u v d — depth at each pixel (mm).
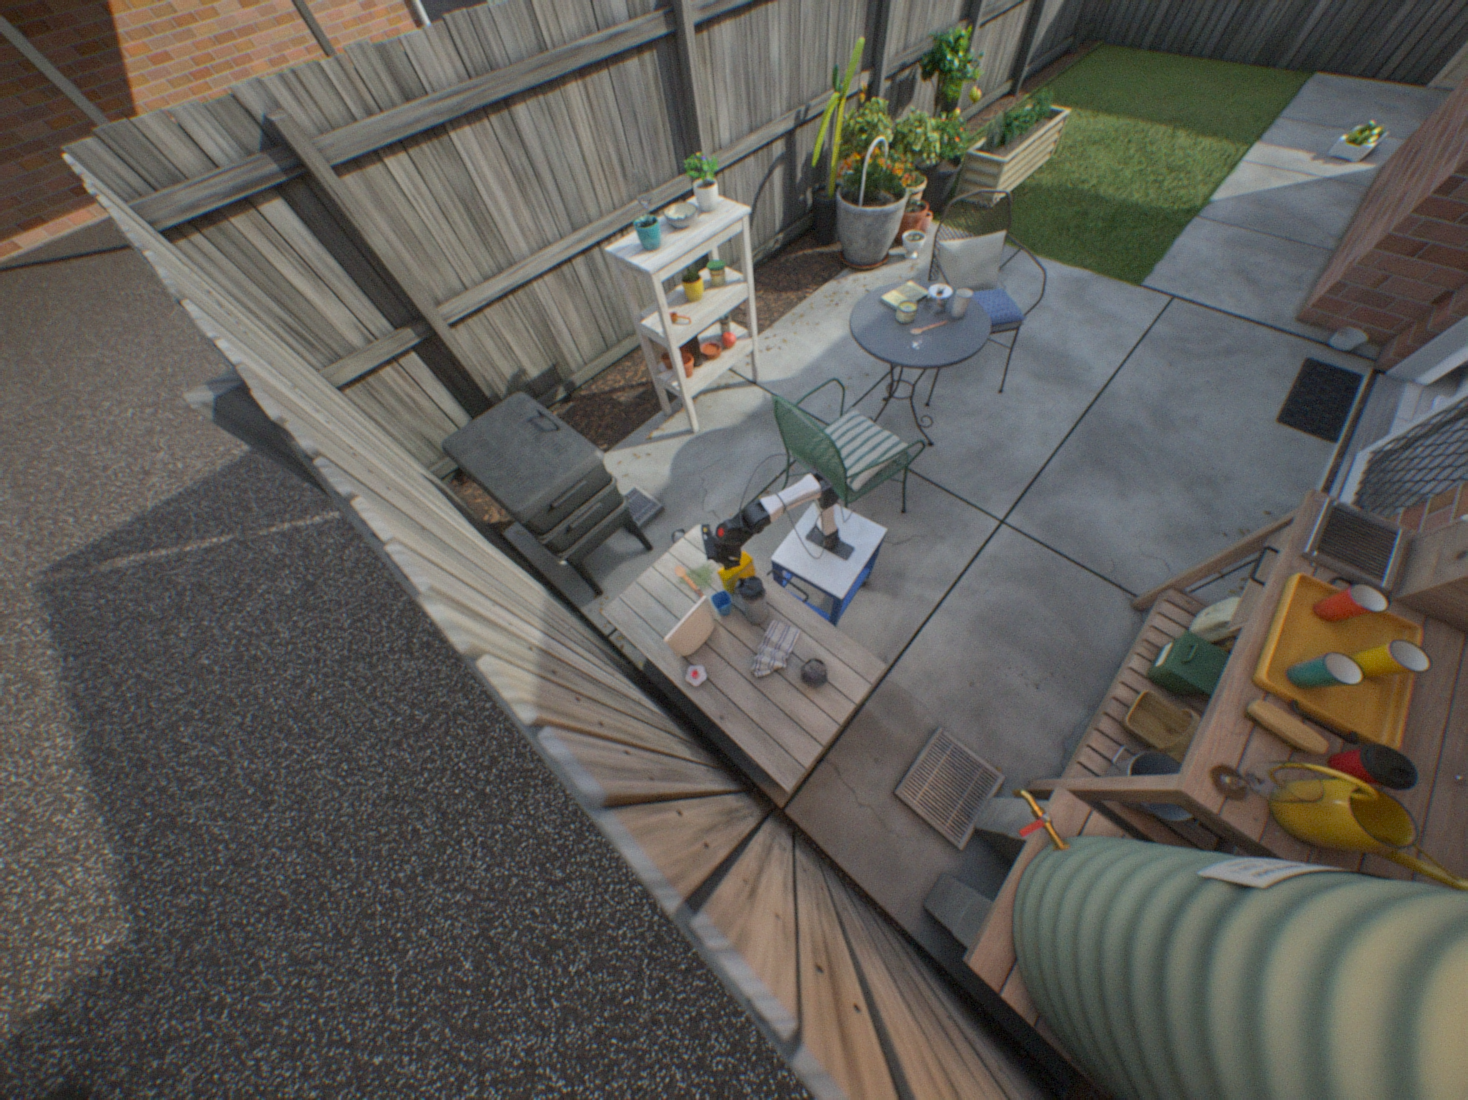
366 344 2033
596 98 2147
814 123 3190
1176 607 1801
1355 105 4269
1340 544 1245
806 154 3302
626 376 3051
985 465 2498
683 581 1636
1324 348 2767
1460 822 950
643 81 2252
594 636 1940
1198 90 4691
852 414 2053
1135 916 777
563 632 1130
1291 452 2413
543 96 2000
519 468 1660
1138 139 4229
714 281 2331
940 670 1976
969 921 1242
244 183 1516
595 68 2079
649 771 593
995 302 2337
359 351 2016
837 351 3036
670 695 1997
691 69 2300
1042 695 1899
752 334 2620
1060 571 2165
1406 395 2550
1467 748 1013
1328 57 4592
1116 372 2788
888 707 1915
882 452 1938
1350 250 2866
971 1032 964
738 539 1338
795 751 1338
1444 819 954
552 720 448
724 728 1382
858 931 873
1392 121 4077
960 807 1681
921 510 2382
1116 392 2699
